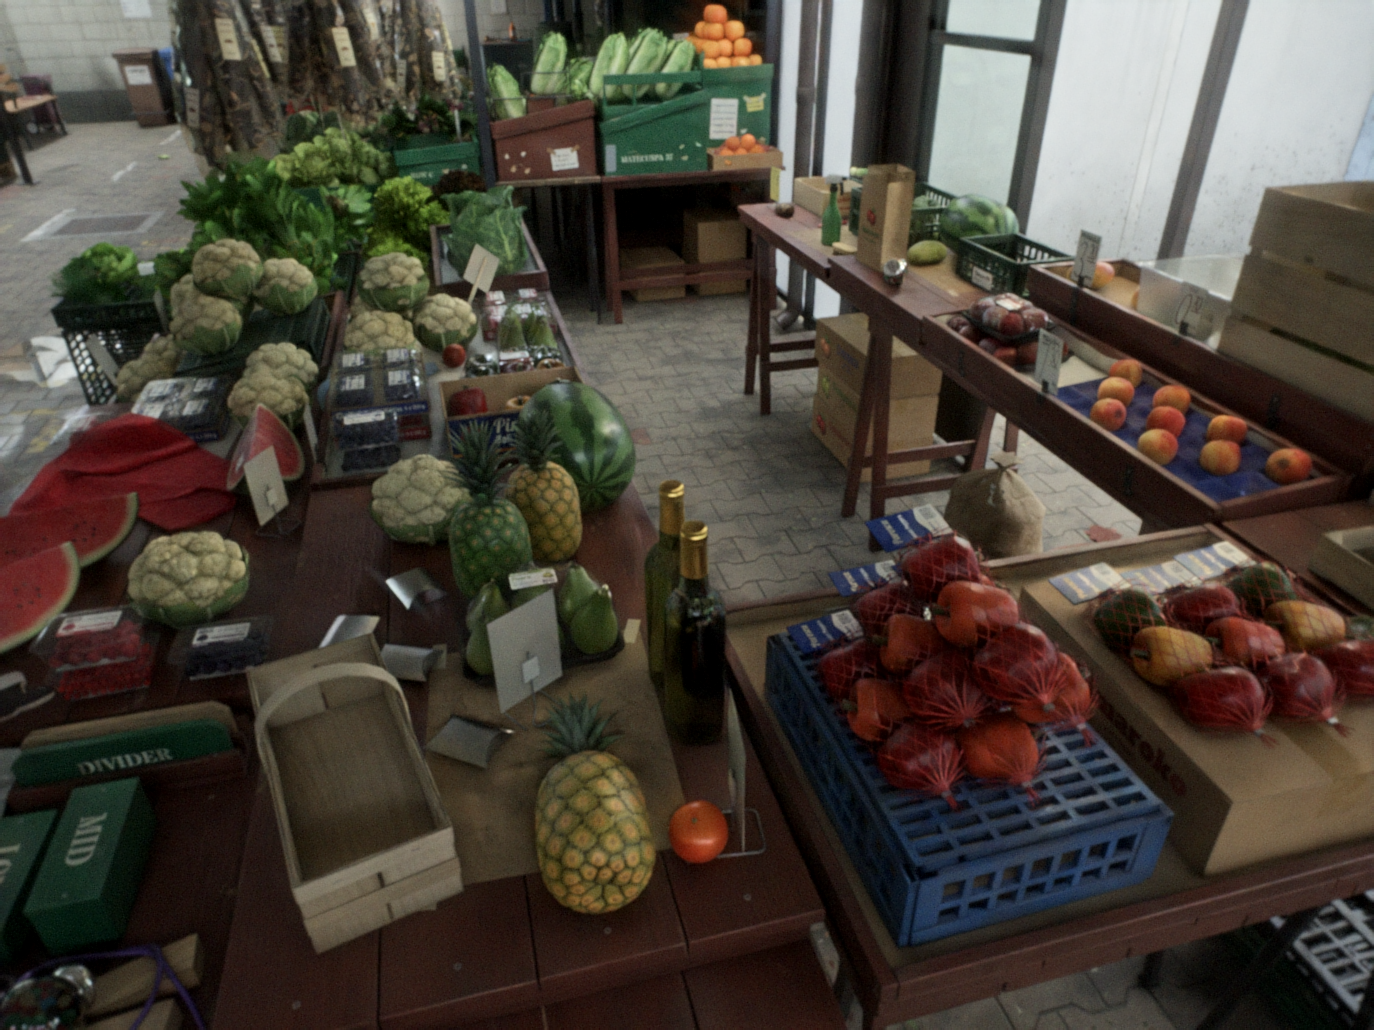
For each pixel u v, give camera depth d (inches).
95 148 422.98
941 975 34.66
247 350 92.15
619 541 61.53
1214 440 71.29
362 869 34.95
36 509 70.06
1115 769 39.36
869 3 146.51
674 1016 36.00
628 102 189.33
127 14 475.64
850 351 137.66
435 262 113.61
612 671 50.12
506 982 34.78
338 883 34.68
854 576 45.47
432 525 58.57
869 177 113.57
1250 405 74.00
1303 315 68.91
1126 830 36.92
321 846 40.19
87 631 50.57
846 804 40.23
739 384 175.90
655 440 155.36
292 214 121.63
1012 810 37.59
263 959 35.68
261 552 65.14
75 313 134.38
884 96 153.06
